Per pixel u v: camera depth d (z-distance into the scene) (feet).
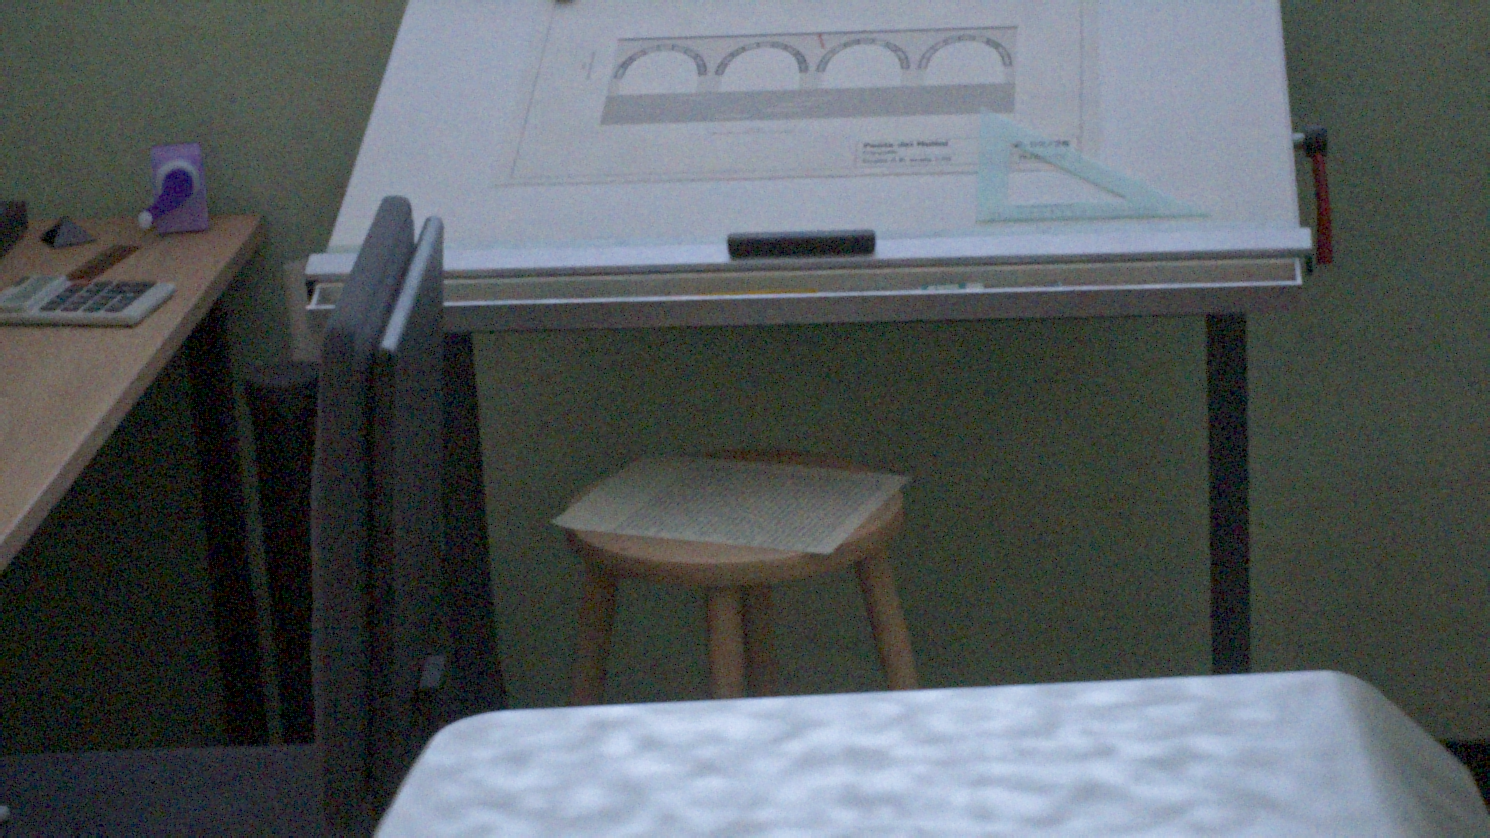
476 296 11.646
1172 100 12.242
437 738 7.143
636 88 12.587
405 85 12.733
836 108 12.364
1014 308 11.314
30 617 14.603
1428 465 13.881
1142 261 11.416
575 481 14.214
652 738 7.087
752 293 11.500
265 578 14.459
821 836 6.630
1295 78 13.469
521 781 6.929
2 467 11.248
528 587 14.369
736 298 11.370
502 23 13.064
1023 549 14.133
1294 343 13.781
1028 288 11.448
